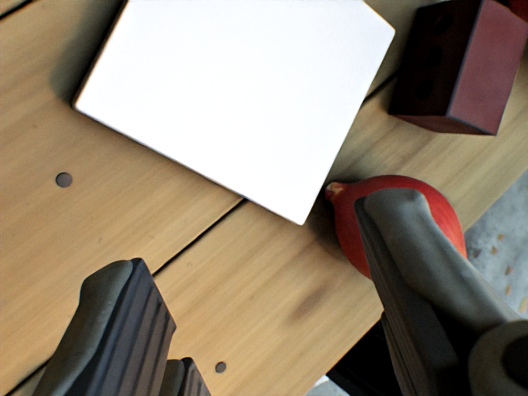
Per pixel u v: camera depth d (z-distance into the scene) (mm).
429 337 65
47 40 239
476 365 58
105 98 239
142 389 90
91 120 255
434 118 319
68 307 266
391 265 80
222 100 267
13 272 250
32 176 246
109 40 235
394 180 302
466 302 68
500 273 1867
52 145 248
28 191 247
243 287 315
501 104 323
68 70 245
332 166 331
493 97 318
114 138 262
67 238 259
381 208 92
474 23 298
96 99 237
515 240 1874
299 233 328
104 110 239
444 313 68
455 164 386
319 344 354
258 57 272
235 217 304
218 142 270
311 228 332
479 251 1783
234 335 319
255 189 286
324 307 350
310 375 355
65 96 247
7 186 242
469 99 308
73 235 261
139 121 248
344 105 305
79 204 259
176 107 256
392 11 332
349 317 362
